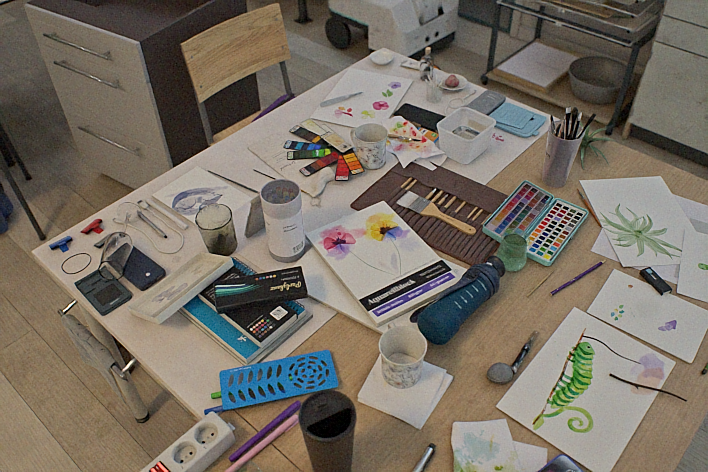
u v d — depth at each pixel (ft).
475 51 11.673
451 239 4.643
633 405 3.638
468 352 3.952
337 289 4.310
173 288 4.315
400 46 10.643
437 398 3.715
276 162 5.373
